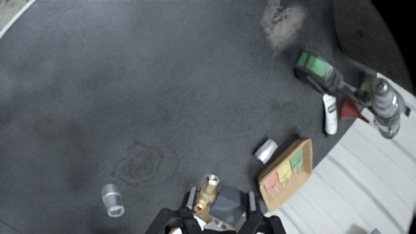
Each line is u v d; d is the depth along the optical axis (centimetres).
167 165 36.9
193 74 29.6
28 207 29.8
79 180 31.5
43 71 21.2
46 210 31.7
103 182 33.5
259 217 20.5
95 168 31.6
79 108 25.8
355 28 28.9
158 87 28.7
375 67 32.2
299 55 35.0
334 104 46.6
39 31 18.3
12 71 19.1
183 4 23.2
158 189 39.2
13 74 19.4
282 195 60.3
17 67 19.2
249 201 23.2
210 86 31.7
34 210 30.7
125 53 24.4
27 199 29.0
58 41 20.1
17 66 19.2
